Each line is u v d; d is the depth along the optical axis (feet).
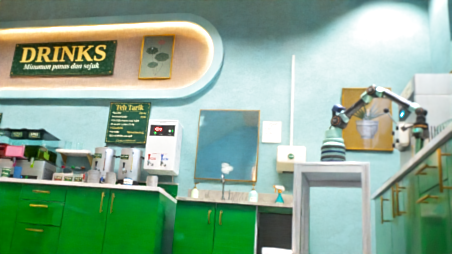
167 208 13.069
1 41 17.941
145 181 14.564
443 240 5.711
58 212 12.792
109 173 12.857
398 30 13.914
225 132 14.356
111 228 12.242
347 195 12.935
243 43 15.163
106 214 12.396
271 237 13.091
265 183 13.641
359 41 14.137
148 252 11.787
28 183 13.316
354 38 14.207
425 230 6.436
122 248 12.001
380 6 14.283
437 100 8.923
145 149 14.992
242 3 15.607
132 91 15.526
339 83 13.922
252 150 13.961
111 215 12.349
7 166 15.021
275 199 13.368
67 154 15.437
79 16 17.296
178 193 14.263
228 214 12.100
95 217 12.455
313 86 14.110
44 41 17.377
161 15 16.103
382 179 12.813
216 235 12.024
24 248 12.748
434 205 6.090
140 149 15.039
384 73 13.650
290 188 13.406
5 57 17.655
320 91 14.007
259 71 14.725
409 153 9.324
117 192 12.496
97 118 15.808
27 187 13.286
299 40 14.669
